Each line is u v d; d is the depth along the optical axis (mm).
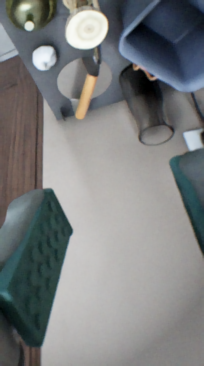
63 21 608
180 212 534
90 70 634
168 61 552
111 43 635
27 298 52
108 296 515
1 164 898
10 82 1146
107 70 690
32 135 886
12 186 803
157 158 622
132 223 569
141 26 573
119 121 737
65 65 693
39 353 518
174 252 502
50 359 505
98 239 585
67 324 523
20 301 50
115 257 548
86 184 677
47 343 522
